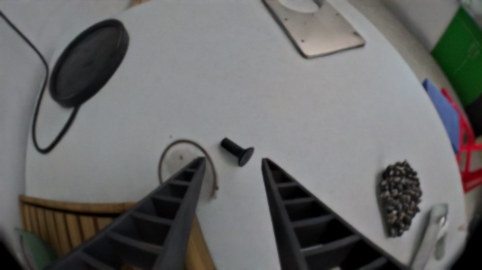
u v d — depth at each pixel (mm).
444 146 117
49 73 229
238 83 196
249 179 140
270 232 111
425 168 112
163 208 67
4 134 93
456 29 699
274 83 194
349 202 117
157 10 296
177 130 167
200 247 90
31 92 191
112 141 159
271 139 159
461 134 536
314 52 208
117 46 212
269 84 193
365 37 239
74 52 229
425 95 169
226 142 149
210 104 182
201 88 194
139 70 213
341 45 215
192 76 203
